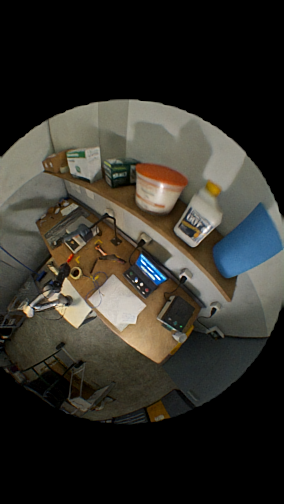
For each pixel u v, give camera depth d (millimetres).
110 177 313
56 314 1457
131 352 1297
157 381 1008
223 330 674
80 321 817
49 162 413
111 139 280
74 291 919
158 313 757
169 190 210
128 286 834
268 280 143
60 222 1066
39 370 831
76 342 1304
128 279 817
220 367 357
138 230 784
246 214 166
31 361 888
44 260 1737
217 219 150
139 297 804
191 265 601
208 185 122
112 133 241
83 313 848
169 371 923
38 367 868
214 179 191
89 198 943
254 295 248
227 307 497
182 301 655
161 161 279
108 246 960
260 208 63
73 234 496
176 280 821
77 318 825
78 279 835
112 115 124
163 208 275
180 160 226
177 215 315
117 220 894
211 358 588
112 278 850
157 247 760
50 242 959
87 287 815
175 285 846
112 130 222
